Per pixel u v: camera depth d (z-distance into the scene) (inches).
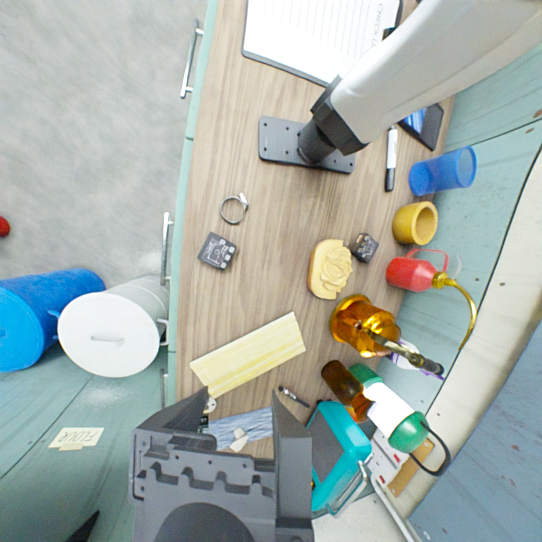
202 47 8.67
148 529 2.71
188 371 12.95
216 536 2.30
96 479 13.59
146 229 37.81
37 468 13.25
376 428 18.00
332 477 13.02
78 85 26.93
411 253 15.07
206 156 9.72
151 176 35.37
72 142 29.21
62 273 28.94
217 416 14.90
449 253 14.08
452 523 10.62
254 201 11.16
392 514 14.10
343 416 15.80
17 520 11.05
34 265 32.44
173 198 37.77
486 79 11.61
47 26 24.28
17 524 10.93
